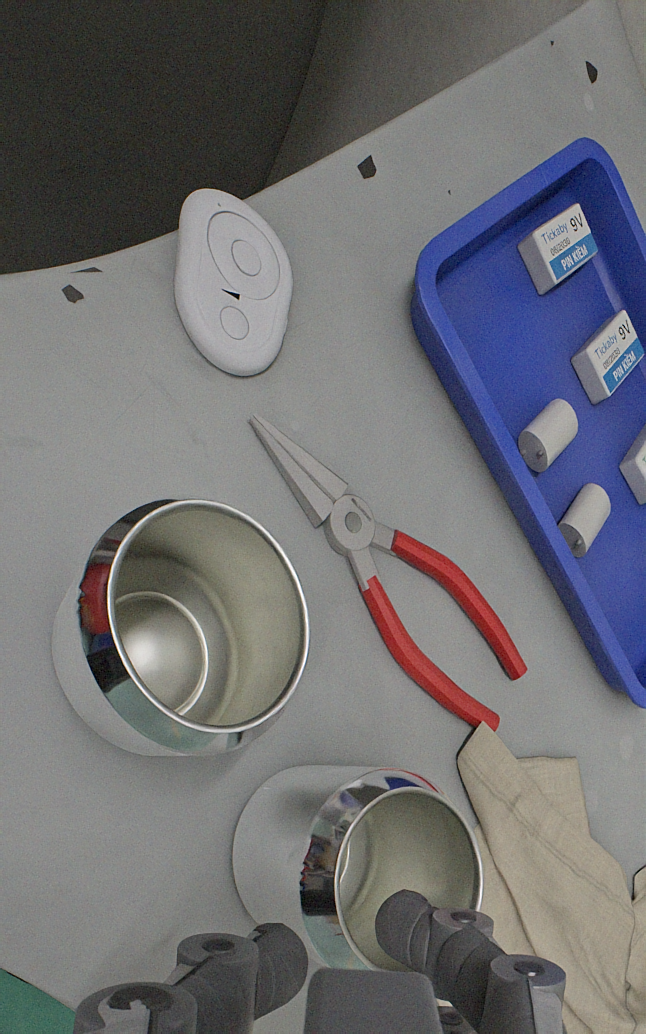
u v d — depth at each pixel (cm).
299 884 23.5
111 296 27.1
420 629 36.7
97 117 51.9
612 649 41.5
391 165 34.6
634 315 45.4
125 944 27.6
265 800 28.5
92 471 26.6
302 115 64.6
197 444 29.0
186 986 14.2
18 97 48.8
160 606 27.7
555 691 42.9
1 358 25.3
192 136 57.9
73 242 60.7
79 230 59.8
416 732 36.6
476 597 37.4
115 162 55.7
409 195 35.4
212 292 28.2
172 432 28.3
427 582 36.9
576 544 41.5
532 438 39.1
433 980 18.0
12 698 25.2
